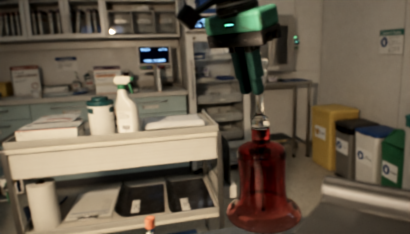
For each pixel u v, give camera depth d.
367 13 3.025
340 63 3.524
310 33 3.824
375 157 2.561
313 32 3.829
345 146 2.933
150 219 0.541
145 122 1.614
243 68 0.508
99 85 2.937
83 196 1.728
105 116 1.342
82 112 2.904
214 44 0.500
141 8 3.099
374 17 2.935
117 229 1.414
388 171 2.427
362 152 2.701
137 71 3.504
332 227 0.262
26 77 3.047
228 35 0.472
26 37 2.876
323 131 3.257
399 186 2.331
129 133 1.335
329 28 3.684
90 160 1.326
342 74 3.503
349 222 0.268
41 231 1.347
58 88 3.218
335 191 0.300
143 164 1.375
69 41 3.256
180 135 1.371
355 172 2.935
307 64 3.900
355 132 2.828
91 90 3.298
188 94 3.049
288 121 4.011
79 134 1.343
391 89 2.801
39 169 1.291
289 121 4.014
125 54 3.442
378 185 0.287
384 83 2.881
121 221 1.410
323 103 3.932
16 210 1.294
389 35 2.763
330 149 3.193
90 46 3.307
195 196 1.668
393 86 2.774
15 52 3.220
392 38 2.731
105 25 3.013
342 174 3.040
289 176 3.140
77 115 1.628
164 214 1.451
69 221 1.473
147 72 3.527
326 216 0.280
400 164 2.291
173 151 1.391
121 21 3.057
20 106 2.787
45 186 1.371
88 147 1.301
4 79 3.250
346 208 0.292
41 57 3.282
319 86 3.996
